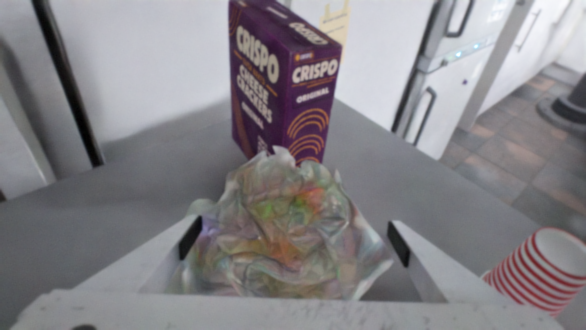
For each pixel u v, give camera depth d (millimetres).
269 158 208
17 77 427
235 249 212
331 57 346
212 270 201
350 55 918
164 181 475
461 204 498
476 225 470
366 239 153
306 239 189
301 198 215
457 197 508
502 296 115
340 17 807
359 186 505
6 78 408
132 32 510
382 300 375
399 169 543
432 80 1261
